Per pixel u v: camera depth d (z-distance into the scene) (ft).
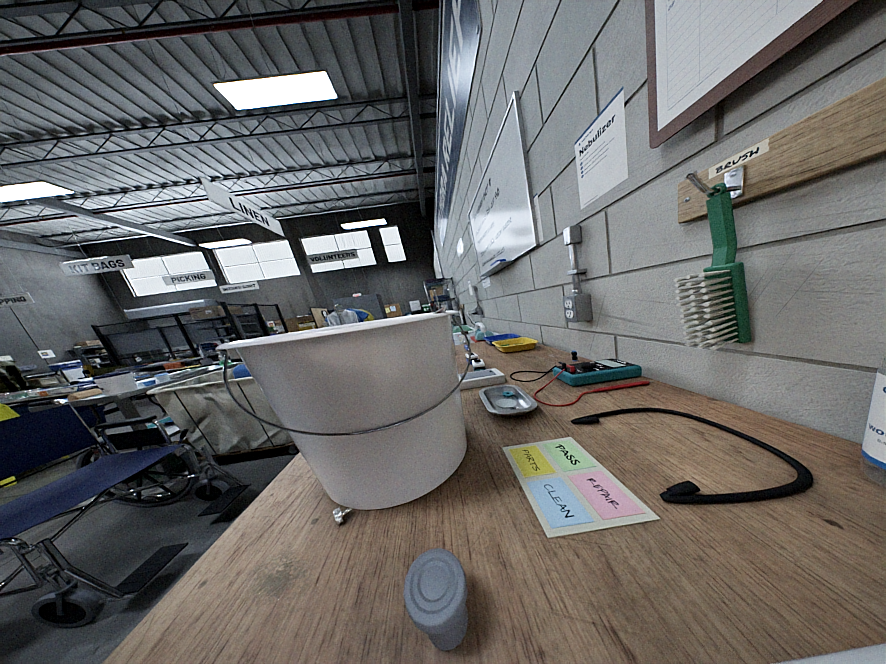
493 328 5.815
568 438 1.010
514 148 2.597
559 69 1.739
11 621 2.574
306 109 12.625
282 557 0.662
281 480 1.004
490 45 2.608
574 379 1.529
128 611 2.510
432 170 17.766
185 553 3.112
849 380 0.822
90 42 7.836
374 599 0.533
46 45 7.768
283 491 0.934
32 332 19.966
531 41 1.955
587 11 1.417
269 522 0.790
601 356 2.084
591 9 1.390
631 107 1.307
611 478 0.770
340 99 12.487
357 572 0.595
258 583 0.602
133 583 2.541
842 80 0.700
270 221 9.729
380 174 17.777
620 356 1.860
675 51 0.995
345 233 25.527
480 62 2.943
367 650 0.452
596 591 0.492
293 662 0.450
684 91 0.999
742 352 1.105
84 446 3.534
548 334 2.981
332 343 0.586
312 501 0.858
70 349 21.774
